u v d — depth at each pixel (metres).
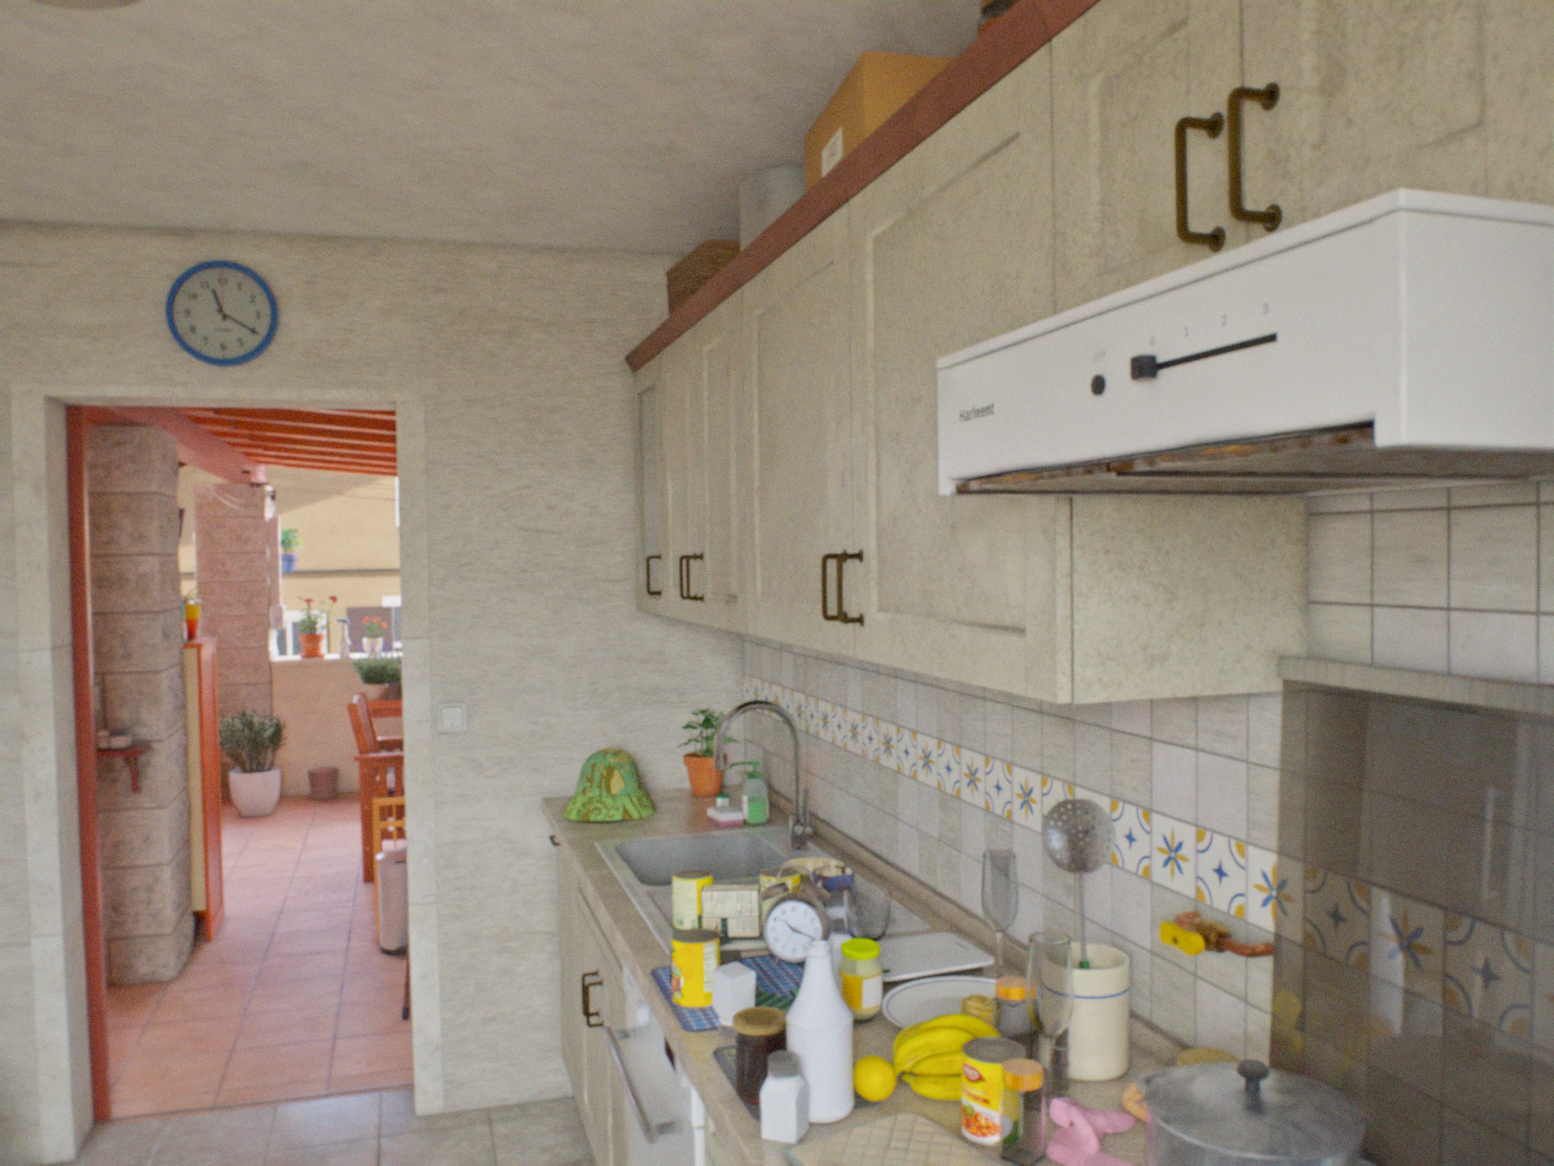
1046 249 1.262
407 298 3.346
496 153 2.637
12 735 3.077
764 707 2.790
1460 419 0.654
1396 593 1.229
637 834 3.016
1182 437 0.829
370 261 3.314
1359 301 0.670
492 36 2.035
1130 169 1.114
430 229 3.241
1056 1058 1.548
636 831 3.049
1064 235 1.226
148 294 3.149
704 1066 1.636
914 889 2.415
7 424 3.057
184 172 2.709
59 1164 3.113
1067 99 1.213
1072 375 0.964
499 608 3.441
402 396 3.345
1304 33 0.892
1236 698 1.476
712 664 3.631
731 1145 1.462
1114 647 1.281
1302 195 0.899
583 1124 3.349
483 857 3.443
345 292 3.297
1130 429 0.889
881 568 1.730
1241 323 0.767
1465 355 0.654
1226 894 1.500
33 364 3.072
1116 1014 1.567
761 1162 1.372
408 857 3.378
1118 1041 1.570
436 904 3.404
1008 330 1.352
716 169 2.777
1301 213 0.900
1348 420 0.684
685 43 2.080
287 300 3.253
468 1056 3.442
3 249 3.044
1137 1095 1.472
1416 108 0.797
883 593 1.726
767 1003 1.852
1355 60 0.844
